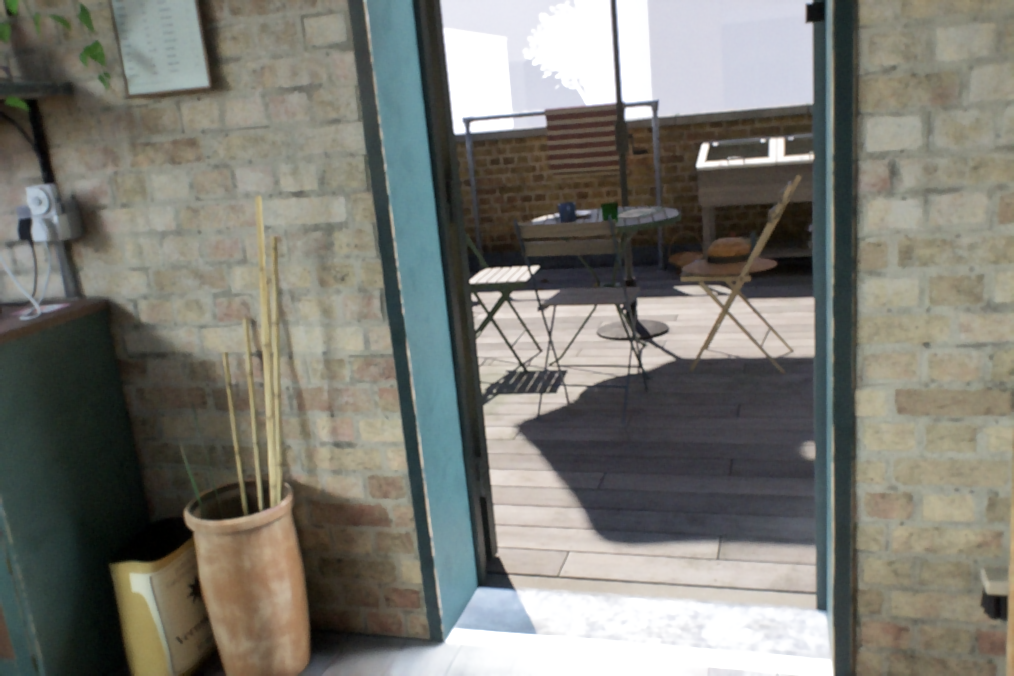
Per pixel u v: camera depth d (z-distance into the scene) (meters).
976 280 1.699
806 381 3.943
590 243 3.530
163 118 2.085
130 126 2.113
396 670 2.165
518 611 2.360
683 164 6.656
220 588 2.063
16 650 2.070
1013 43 1.581
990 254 1.680
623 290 3.903
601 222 3.451
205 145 2.076
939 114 1.643
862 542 1.896
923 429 1.800
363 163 1.977
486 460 2.576
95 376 2.227
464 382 2.374
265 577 2.069
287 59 1.960
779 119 6.391
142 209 2.167
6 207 2.275
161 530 2.330
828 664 2.038
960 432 1.780
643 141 6.689
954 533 1.838
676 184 6.709
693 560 2.537
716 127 6.521
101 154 2.154
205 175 2.096
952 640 1.899
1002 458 1.774
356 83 1.933
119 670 2.271
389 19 1.986
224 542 2.034
